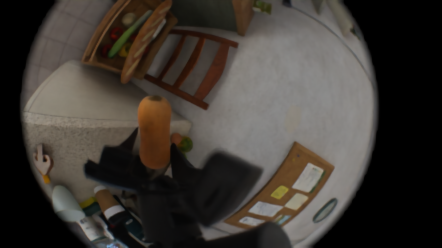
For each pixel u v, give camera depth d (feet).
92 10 0.676
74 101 0.358
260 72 1.317
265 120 1.240
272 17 1.220
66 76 0.428
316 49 0.853
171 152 0.556
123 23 0.859
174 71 1.886
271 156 1.137
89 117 0.389
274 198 0.934
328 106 0.771
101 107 0.569
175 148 0.551
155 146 0.436
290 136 1.061
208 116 1.553
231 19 1.193
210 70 1.484
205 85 1.472
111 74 1.884
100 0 0.645
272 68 1.246
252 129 1.297
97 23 1.051
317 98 0.896
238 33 1.416
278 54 1.207
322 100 0.843
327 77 0.777
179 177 0.446
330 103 0.749
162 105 0.407
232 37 1.523
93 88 0.717
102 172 0.167
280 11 1.126
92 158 0.371
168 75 1.932
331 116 0.723
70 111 0.276
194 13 1.360
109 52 0.883
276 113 1.186
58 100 0.215
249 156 1.263
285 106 1.139
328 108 0.770
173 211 0.165
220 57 1.433
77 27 0.617
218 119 1.492
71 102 0.325
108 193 0.418
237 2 0.783
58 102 0.209
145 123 0.383
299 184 0.798
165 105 0.419
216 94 1.541
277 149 1.117
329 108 0.757
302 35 0.972
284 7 1.063
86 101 0.475
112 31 0.790
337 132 0.603
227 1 0.856
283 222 0.639
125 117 0.687
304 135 0.959
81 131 0.291
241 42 1.456
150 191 0.200
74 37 0.698
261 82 1.304
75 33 0.663
